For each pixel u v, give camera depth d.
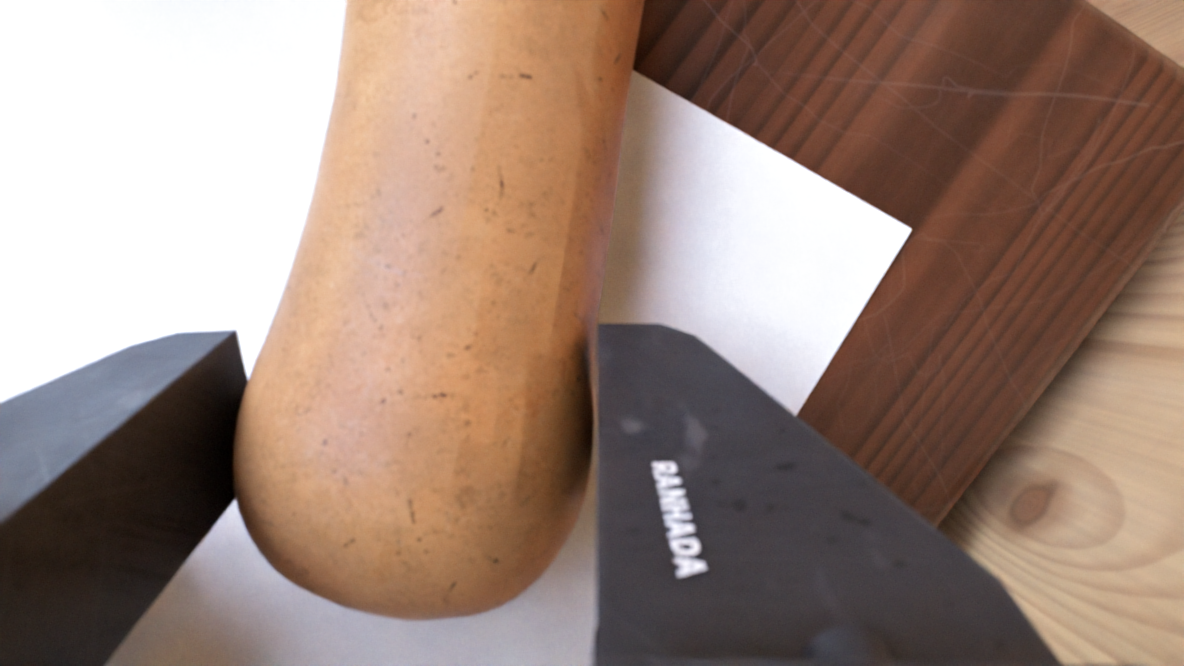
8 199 0.155
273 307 0.151
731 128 0.141
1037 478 0.145
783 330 0.143
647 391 0.091
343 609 0.154
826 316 0.142
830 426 0.144
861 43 0.139
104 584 0.084
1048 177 0.138
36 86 0.153
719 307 0.144
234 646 0.157
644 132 0.143
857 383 0.143
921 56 0.138
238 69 0.149
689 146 0.142
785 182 0.141
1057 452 0.145
